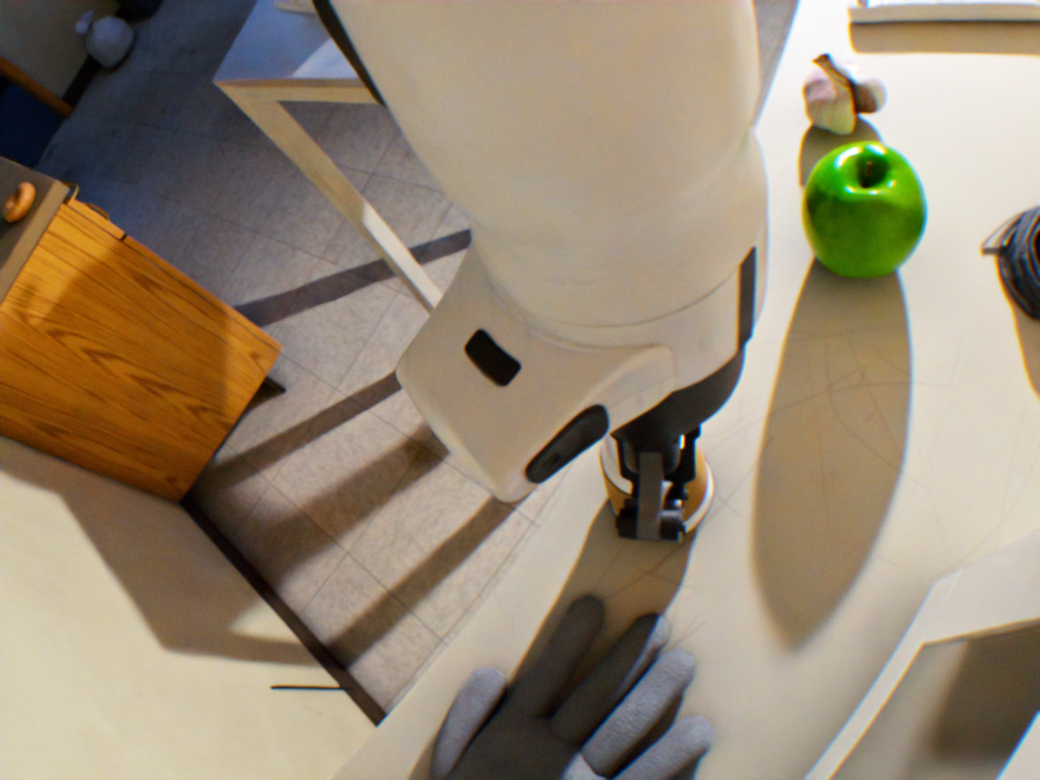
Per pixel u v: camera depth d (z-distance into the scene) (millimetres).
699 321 122
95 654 819
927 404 187
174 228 2401
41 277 1269
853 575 202
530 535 1067
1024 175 143
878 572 191
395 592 1249
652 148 89
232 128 2340
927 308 195
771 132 294
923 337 195
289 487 1577
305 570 1447
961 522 158
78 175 3251
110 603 978
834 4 257
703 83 79
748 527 259
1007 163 153
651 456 195
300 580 1447
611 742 265
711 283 113
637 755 263
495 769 303
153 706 777
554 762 281
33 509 1140
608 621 308
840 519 216
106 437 1517
